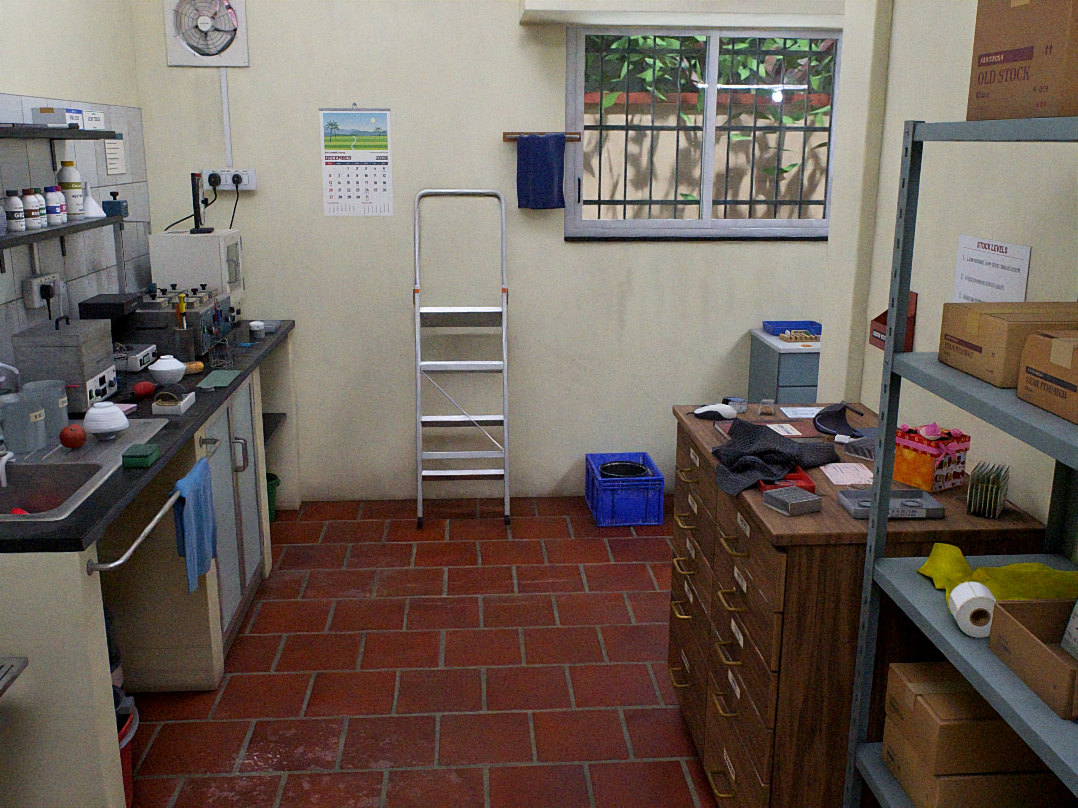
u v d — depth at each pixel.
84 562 2.051
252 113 4.297
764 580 1.994
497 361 4.404
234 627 3.419
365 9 4.225
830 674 1.971
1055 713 1.347
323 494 4.734
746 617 2.129
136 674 3.062
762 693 2.017
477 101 4.345
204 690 3.090
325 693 3.081
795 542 1.890
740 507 2.166
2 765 2.122
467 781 2.658
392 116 4.338
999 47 1.439
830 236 2.948
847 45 2.794
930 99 2.396
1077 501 1.825
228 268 4.296
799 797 2.036
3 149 2.981
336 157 4.359
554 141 4.330
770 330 4.520
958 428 2.282
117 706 2.510
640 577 3.917
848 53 2.787
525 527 4.425
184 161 4.326
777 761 2.011
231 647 3.360
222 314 3.962
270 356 4.437
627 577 3.917
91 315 3.380
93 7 3.739
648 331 4.644
